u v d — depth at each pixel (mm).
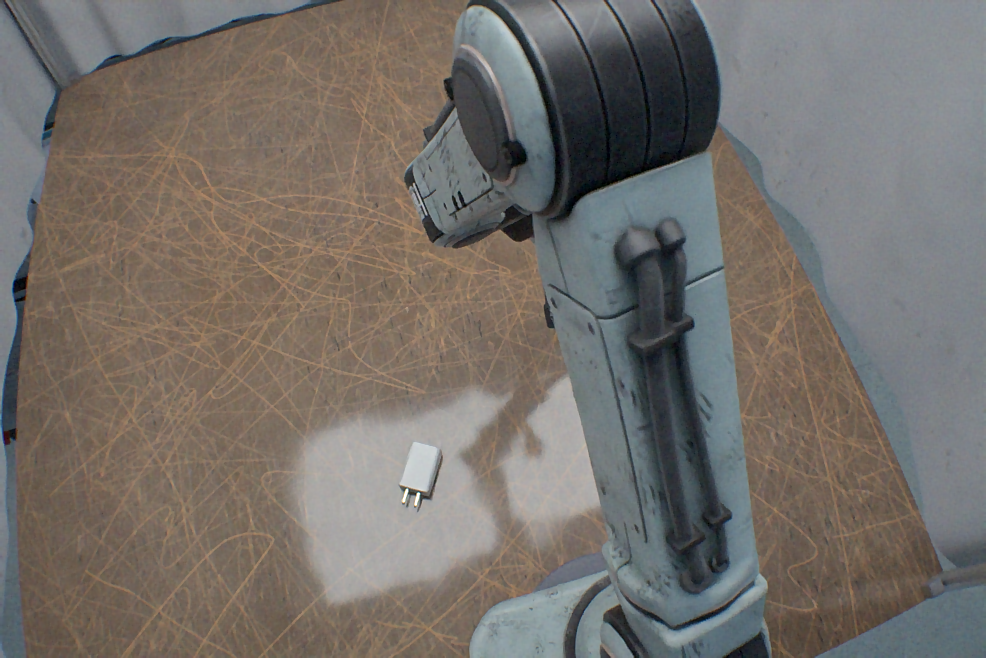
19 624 1180
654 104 153
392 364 707
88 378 695
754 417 681
